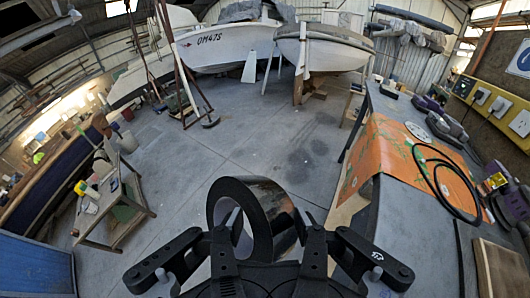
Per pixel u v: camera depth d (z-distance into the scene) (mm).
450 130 235
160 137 1867
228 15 2498
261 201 108
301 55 1355
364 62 1722
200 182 1236
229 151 1531
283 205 123
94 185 564
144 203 890
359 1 2724
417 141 265
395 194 173
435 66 2378
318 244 56
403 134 289
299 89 1703
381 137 279
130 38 3746
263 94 2608
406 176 192
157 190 1147
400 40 2270
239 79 3744
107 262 464
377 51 3815
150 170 1353
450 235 82
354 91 1308
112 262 488
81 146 730
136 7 2391
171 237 819
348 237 63
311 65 1598
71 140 573
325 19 1553
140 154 1591
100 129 1056
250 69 3125
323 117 1962
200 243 67
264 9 2390
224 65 3007
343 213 751
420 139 264
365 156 310
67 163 546
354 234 65
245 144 1602
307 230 84
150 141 1816
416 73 3186
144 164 1432
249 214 111
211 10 5933
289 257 754
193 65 2560
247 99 2546
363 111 847
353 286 103
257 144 1591
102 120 1292
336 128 1754
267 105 2299
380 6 2113
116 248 558
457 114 311
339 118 1939
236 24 2036
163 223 899
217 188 149
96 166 577
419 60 2779
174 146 1664
